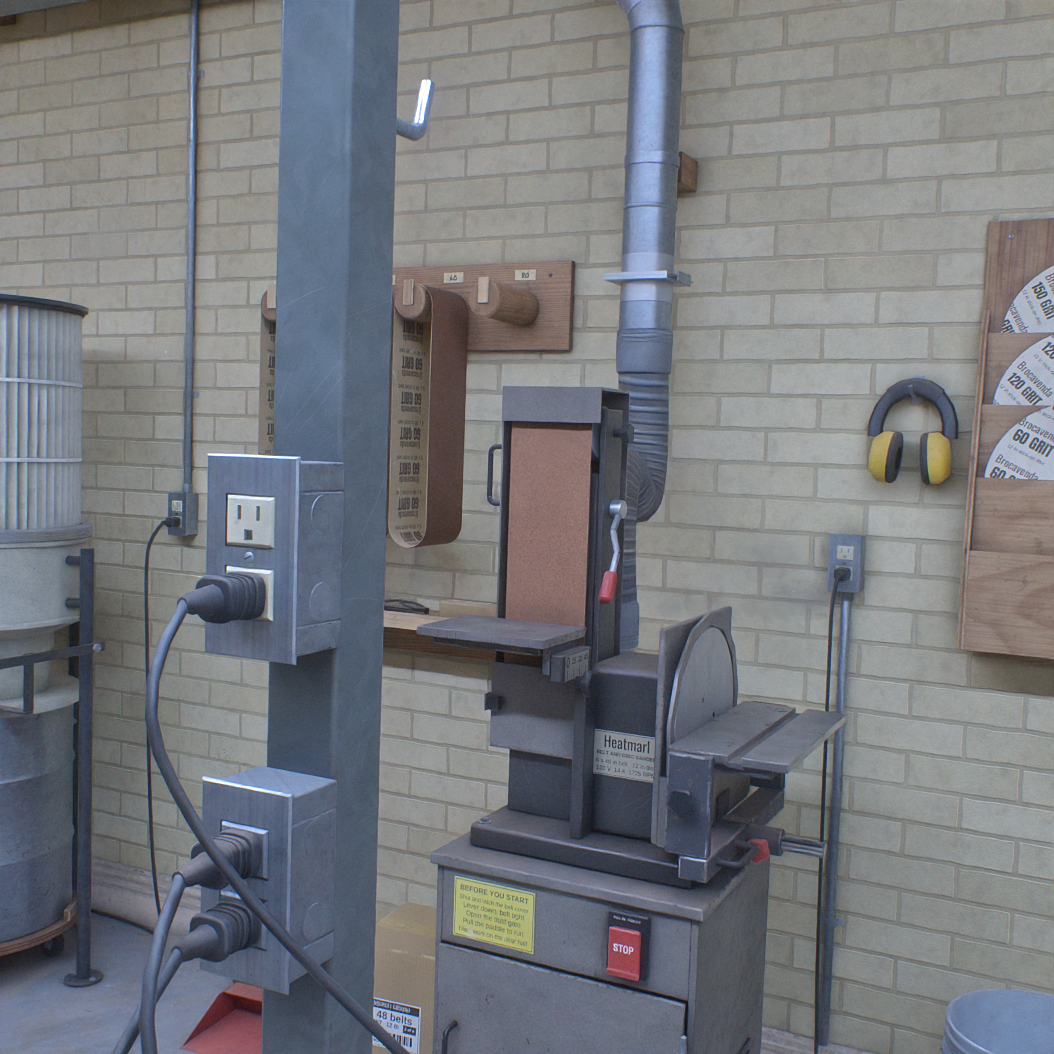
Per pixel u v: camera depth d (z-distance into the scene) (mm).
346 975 710
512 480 2099
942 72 2229
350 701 697
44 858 2840
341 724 690
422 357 2684
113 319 3185
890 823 2333
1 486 2691
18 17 3293
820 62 2328
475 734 2743
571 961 1918
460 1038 2004
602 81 2533
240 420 3008
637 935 1836
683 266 2471
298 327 683
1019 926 2235
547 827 2041
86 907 2846
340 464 669
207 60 3004
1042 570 2079
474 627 1999
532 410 2057
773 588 2416
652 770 1963
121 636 3223
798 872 2419
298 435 687
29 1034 2600
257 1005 2720
